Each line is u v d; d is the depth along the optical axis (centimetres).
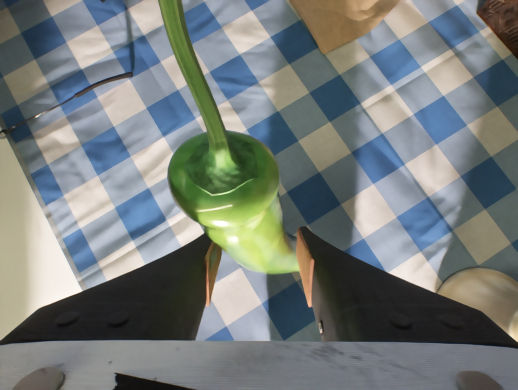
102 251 24.6
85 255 24.6
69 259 24.6
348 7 27.4
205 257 10.0
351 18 27.2
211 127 7.0
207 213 7.8
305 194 25.0
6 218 25.4
